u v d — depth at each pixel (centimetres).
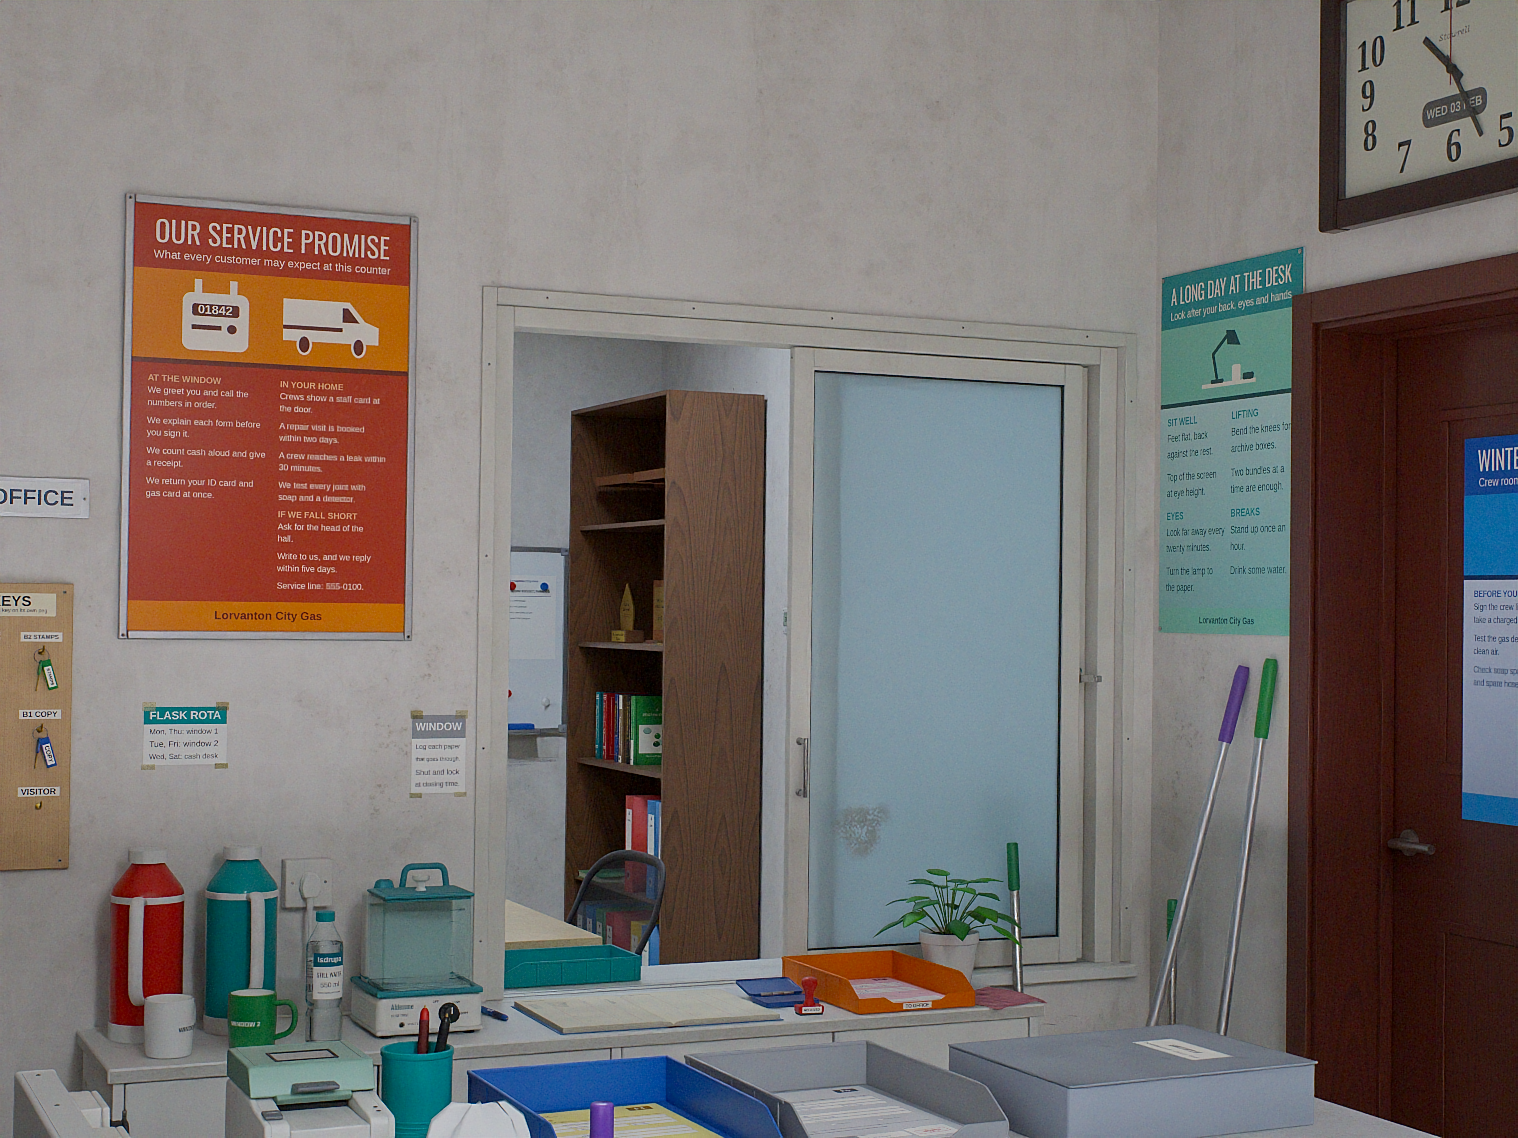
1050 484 488.9
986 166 478.2
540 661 806.4
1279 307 454.6
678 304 448.1
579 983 453.4
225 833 410.9
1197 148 482.4
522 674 803.6
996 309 478.8
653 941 741.6
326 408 418.4
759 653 739.1
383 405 422.9
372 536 421.7
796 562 462.7
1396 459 449.3
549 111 438.1
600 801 812.8
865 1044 285.1
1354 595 445.9
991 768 482.1
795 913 461.7
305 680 417.3
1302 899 442.8
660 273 447.3
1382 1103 445.8
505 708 435.7
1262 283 459.8
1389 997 446.8
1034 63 483.4
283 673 415.6
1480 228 403.3
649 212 446.5
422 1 427.9
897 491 473.5
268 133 415.6
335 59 420.9
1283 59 456.0
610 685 814.9
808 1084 281.6
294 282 416.2
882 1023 423.9
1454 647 433.2
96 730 401.8
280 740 415.2
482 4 432.8
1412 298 417.0
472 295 431.3
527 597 804.6
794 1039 417.8
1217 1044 277.5
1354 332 446.6
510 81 434.9
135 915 383.6
